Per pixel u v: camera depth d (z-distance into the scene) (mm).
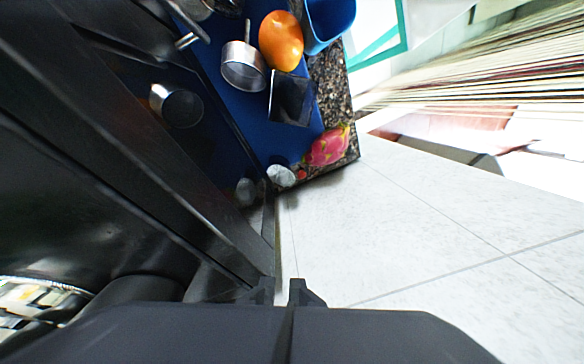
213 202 129
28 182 79
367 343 62
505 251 155
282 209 374
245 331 64
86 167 80
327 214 298
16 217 88
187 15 147
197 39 185
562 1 834
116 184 87
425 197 241
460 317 133
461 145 1504
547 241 148
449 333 69
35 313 109
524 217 170
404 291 162
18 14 62
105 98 80
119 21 113
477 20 902
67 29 77
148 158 89
